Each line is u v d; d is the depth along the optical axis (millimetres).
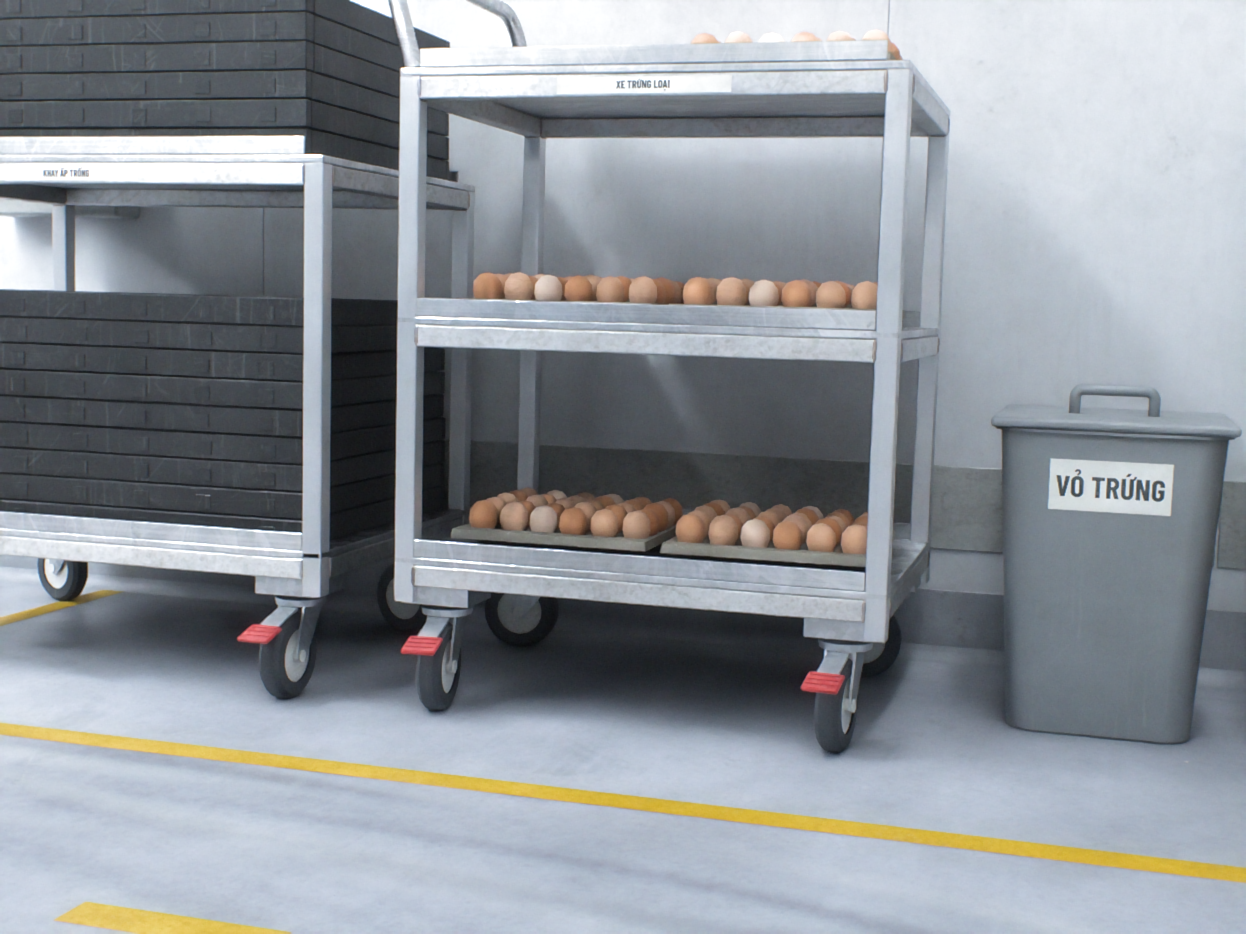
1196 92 2526
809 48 2056
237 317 2327
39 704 2271
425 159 2243
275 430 2326
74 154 2352
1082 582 2216
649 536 2372
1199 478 2153
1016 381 2643
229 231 3027
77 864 1645
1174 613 2187
